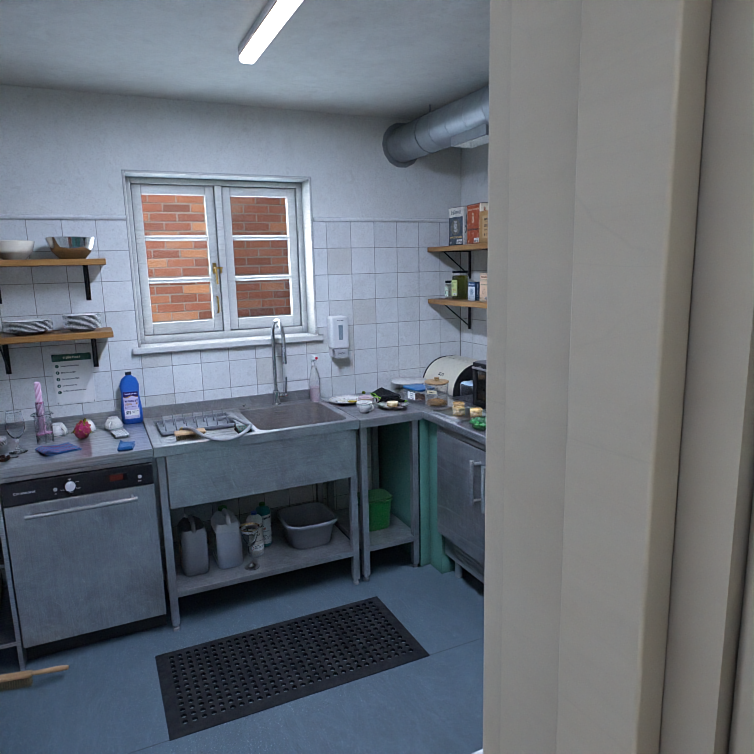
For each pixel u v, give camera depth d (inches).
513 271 9.32
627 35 6.46
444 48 96.55
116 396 125.51
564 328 8.43
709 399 6.53
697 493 6.78
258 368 137.14
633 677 7.28
